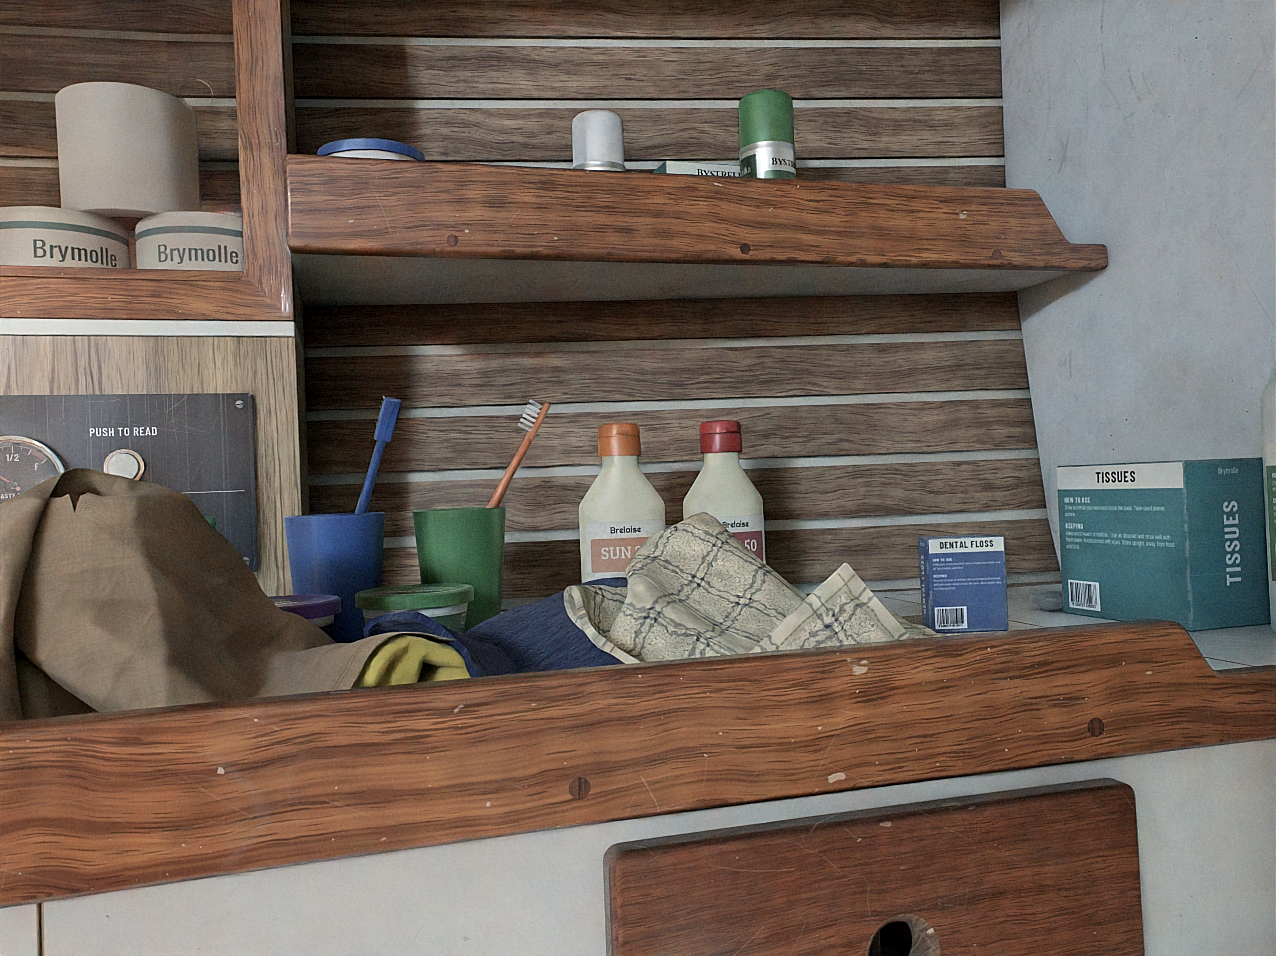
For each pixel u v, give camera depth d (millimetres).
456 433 956
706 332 996
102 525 458
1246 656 570
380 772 391
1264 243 755
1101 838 480
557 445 963
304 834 383
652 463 977
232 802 376
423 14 988
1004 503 998
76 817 363
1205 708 496
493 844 420
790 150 871
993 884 464
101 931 380
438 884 413
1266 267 754
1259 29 755
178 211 848
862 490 986
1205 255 805
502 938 420
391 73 984
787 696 437
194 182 871
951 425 1006
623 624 509
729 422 824
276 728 381
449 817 398
